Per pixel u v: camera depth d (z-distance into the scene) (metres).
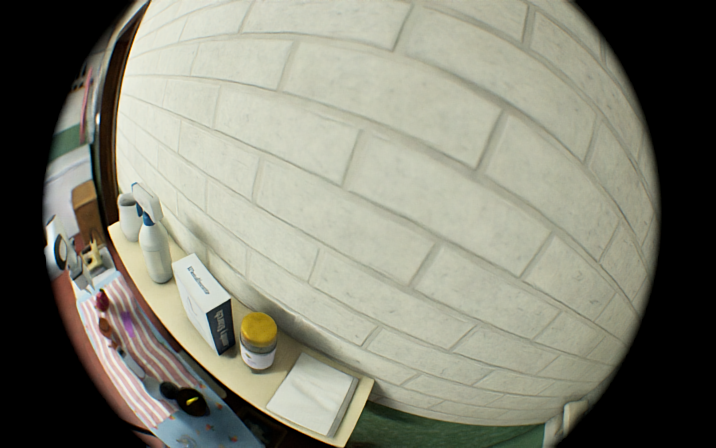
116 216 1.236
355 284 0.284
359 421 0.494
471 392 0.295
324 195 0.255
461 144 0.188
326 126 0.226
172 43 0.259
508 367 0.248
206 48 0.239
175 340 1.101
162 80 0.300
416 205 0.223
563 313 0.189
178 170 0.350
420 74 0.177
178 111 0.303
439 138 0.193
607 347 0.146
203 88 0.266
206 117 0.281
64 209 0.719
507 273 0.209
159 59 0.287
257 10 0.193
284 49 0.207
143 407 0.227
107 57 0.570
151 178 0.418
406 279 0.256
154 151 0.377
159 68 0.294
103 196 1.028
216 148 0.292
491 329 0.238
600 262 0.149
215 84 0.255
